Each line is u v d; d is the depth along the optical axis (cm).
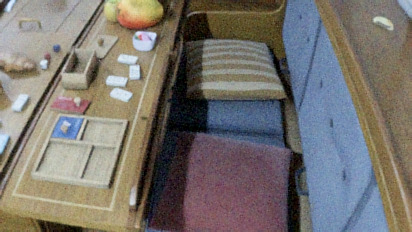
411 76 78.6
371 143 62.3
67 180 75.1
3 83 99.5
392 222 50.7
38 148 82.6
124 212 72.2
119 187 76.5
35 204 71.5
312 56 112.9
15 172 76.9
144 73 105.3
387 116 67.4
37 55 110.3
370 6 105.6
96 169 78.7
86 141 83.0
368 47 86.2
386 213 53.2
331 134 89.9
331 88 90.0
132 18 116.7
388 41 89.8
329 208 83.4
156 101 90.8
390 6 108.1
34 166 76.6
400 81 76.6
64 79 96.6
